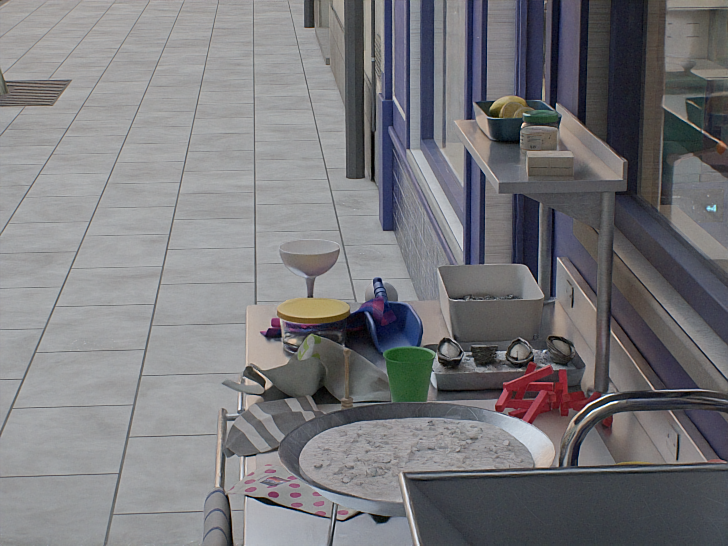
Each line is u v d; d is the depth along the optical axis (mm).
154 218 7961
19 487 4653
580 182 2622
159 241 7502
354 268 7001
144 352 5873
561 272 3239
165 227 7773
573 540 1327
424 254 6214
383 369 2868
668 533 1331
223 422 2655
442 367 2802
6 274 6950
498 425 2148
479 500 1312
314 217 7954
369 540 2169
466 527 1318
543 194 2642
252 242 7469
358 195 8438
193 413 5243
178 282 6802
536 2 4338
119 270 7000
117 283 6794
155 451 4919
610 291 2685
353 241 7472
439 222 5536
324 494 1947
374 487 1942
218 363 5743
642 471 1311
